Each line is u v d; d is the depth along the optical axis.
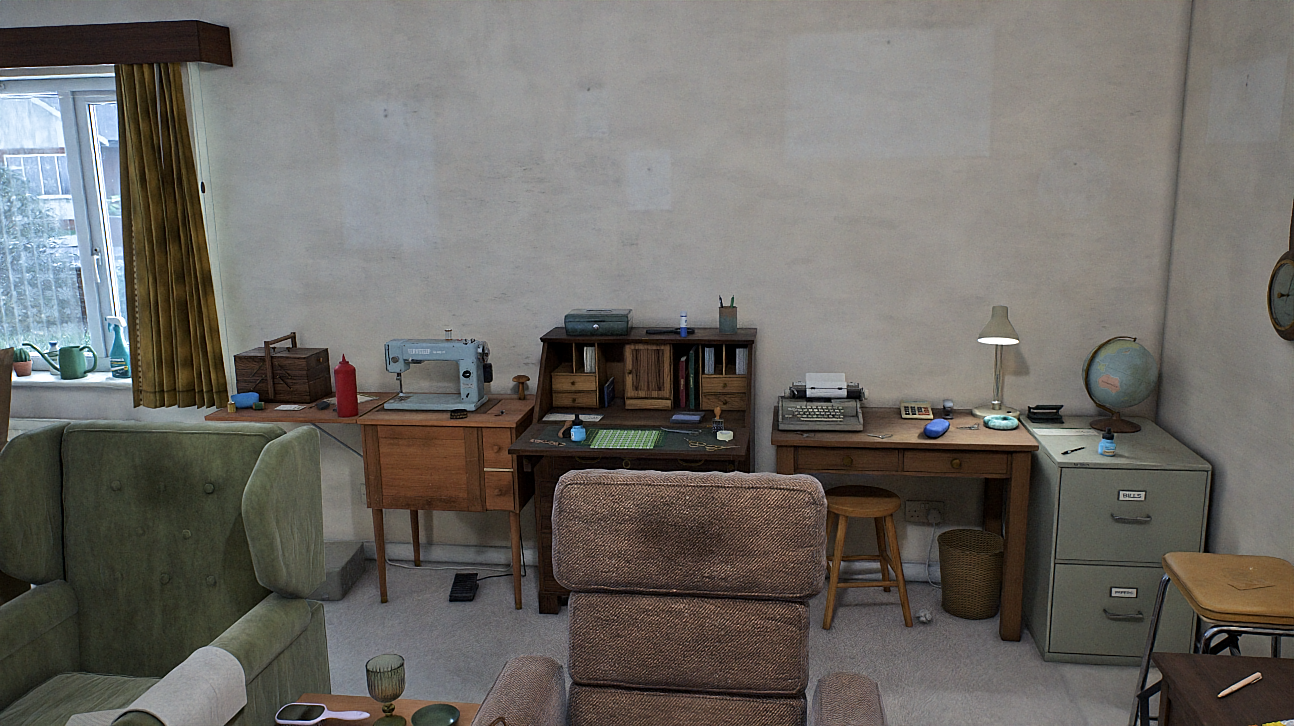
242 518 2.543
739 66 3.750
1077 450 3.360
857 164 3.760
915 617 3.732
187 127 3.945
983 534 3.840
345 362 3.771
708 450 3.283
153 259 4.064
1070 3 3.543
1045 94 3.615
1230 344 3.146
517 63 3.868
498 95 3.904
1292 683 2.150
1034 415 3.731
